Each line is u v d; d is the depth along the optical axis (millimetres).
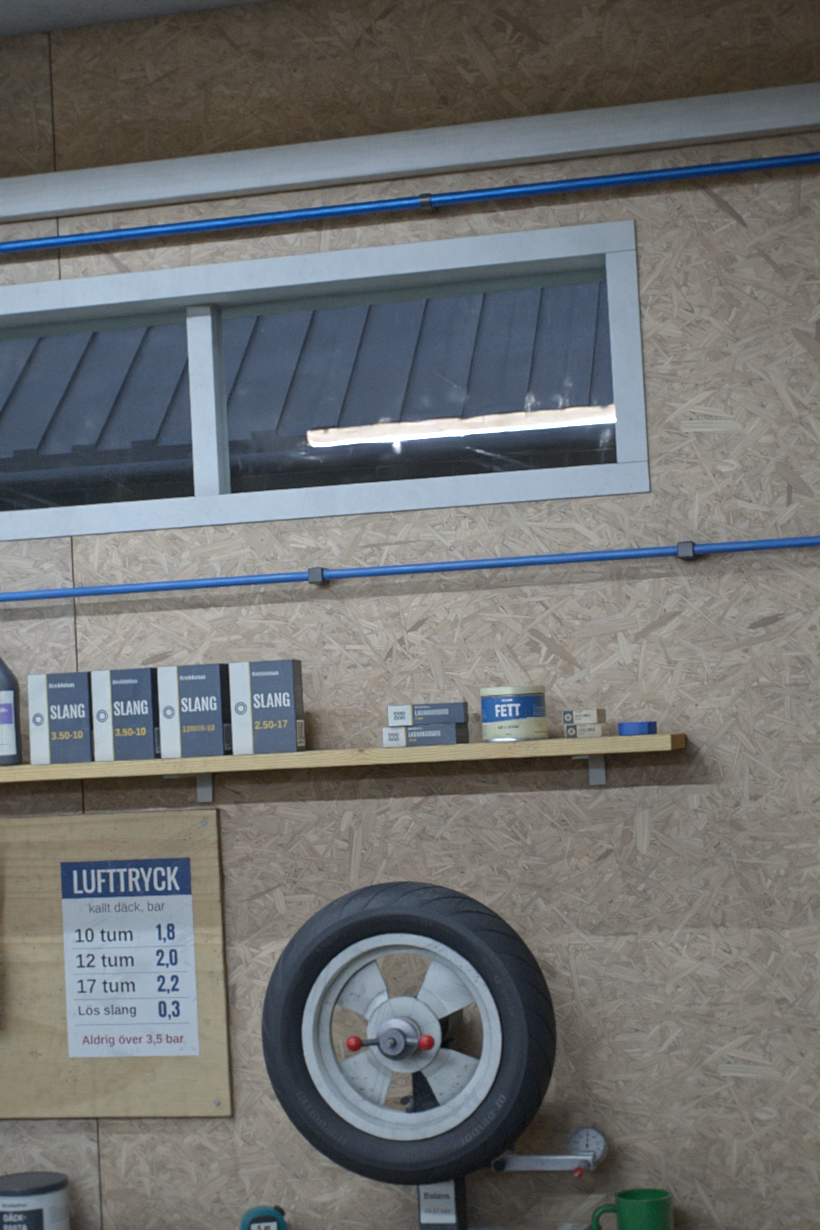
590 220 3160
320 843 3222
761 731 3075
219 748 3116
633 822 3113
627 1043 3103
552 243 3168
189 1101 3239
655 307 3133
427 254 3212
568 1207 3115
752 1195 3054
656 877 3102
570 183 3114
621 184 3102
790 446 3080
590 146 3123
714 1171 3068
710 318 3113
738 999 3068
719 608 3095
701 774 3092
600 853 3122
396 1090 3181
